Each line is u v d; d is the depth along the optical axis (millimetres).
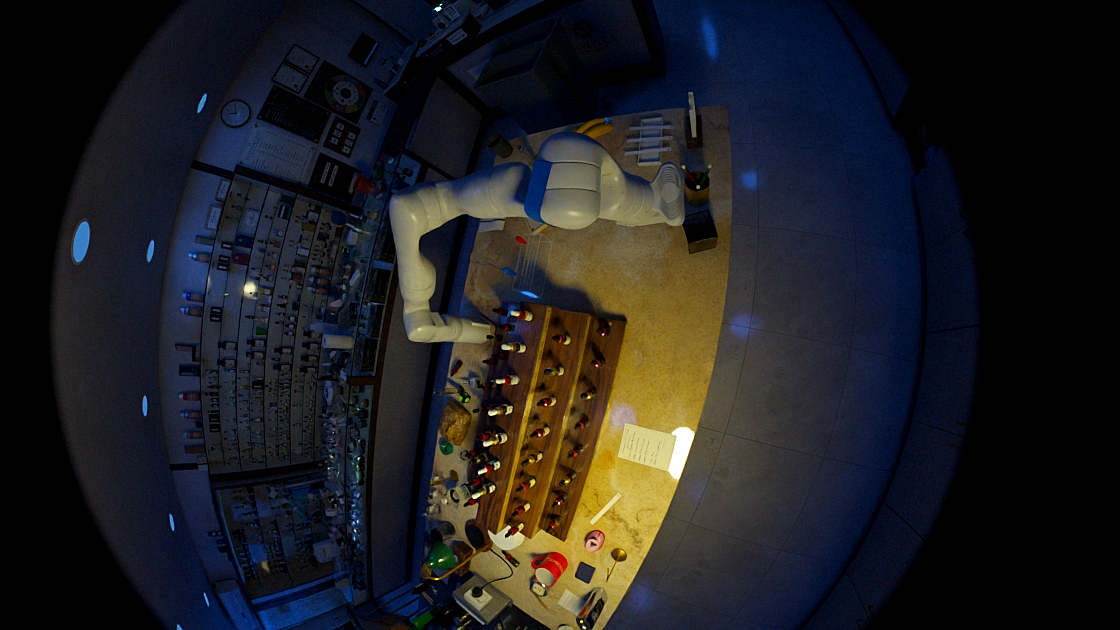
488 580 905
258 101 1666
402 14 2301
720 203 602
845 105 735
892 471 554
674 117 678
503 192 294
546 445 733
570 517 727
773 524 930
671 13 1426
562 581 728
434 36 1493
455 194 382
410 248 481
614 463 706
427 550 1114
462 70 1878
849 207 835
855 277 833
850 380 821
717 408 1242
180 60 443
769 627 704
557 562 710
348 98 2389
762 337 1142
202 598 987
